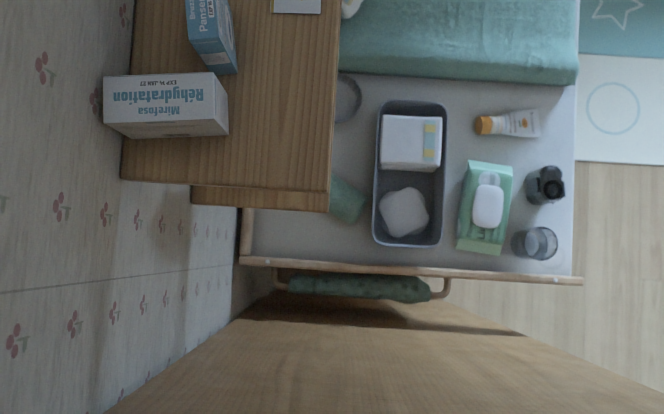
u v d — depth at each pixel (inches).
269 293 81.38
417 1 51.80
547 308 86.01
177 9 22.10
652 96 88.22
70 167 17.76
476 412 23.52
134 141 21.70
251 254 51.19
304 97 21.86
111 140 20.86
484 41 51.14
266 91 21.87
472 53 49.97
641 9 89.27
